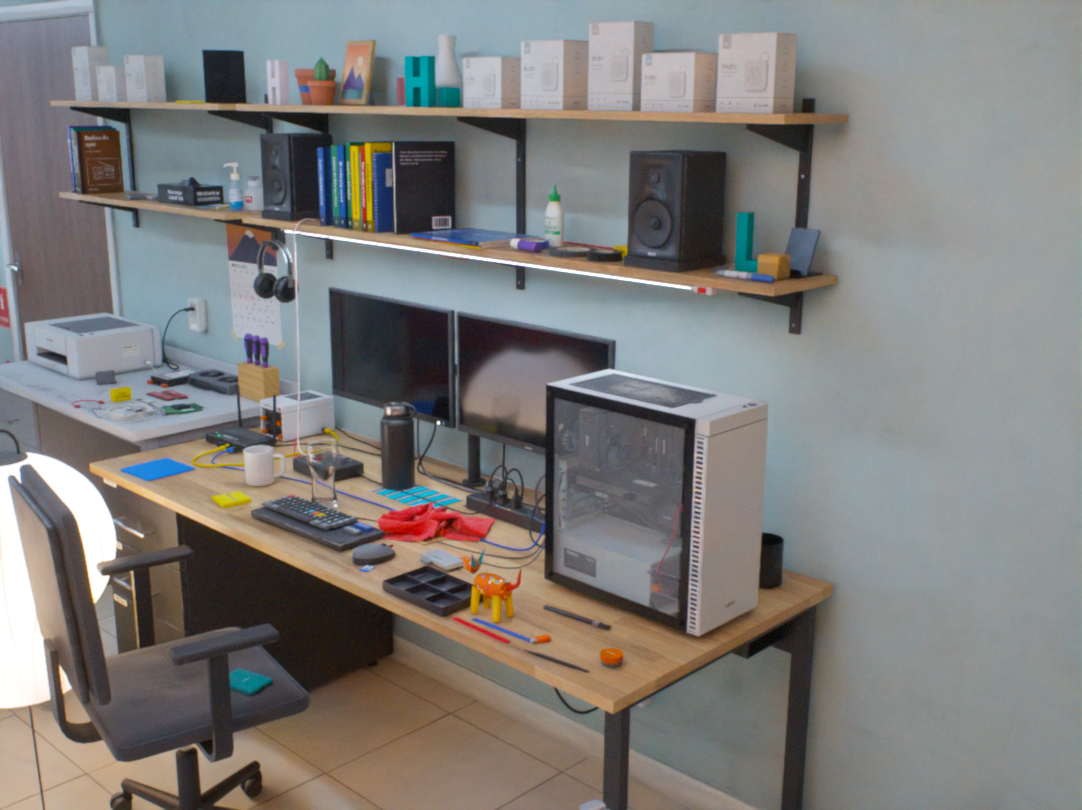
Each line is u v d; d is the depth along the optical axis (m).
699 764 3.047
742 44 2.391
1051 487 2.285
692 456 2.267
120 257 4.725
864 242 2.467
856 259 2.486
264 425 3.748
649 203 2.551
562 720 3.364
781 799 2.880
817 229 2.538
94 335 4.212
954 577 2.459
